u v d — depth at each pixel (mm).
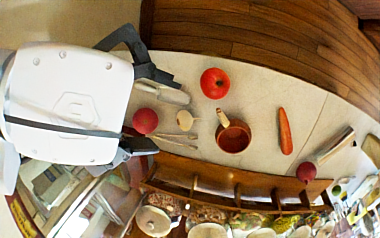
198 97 355
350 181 302
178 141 439
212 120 374
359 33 393
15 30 132
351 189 314
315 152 320
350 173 290
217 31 983
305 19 676
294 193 406
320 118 274
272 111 315
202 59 309
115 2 596
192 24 1004
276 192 390
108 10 580
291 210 311
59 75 58
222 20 928
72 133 74
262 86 297
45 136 61
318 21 623
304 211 292
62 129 67
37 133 56
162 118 415
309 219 303
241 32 933
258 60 998
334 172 321
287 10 706
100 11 529
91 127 87
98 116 89
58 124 67
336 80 780
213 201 378
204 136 404
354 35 452
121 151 131
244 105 331
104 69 80
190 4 919
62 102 66
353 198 288
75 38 460
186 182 511
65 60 58
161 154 472
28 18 166
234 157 411
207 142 411
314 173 283
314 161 334
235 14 873
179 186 518
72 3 337
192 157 455
